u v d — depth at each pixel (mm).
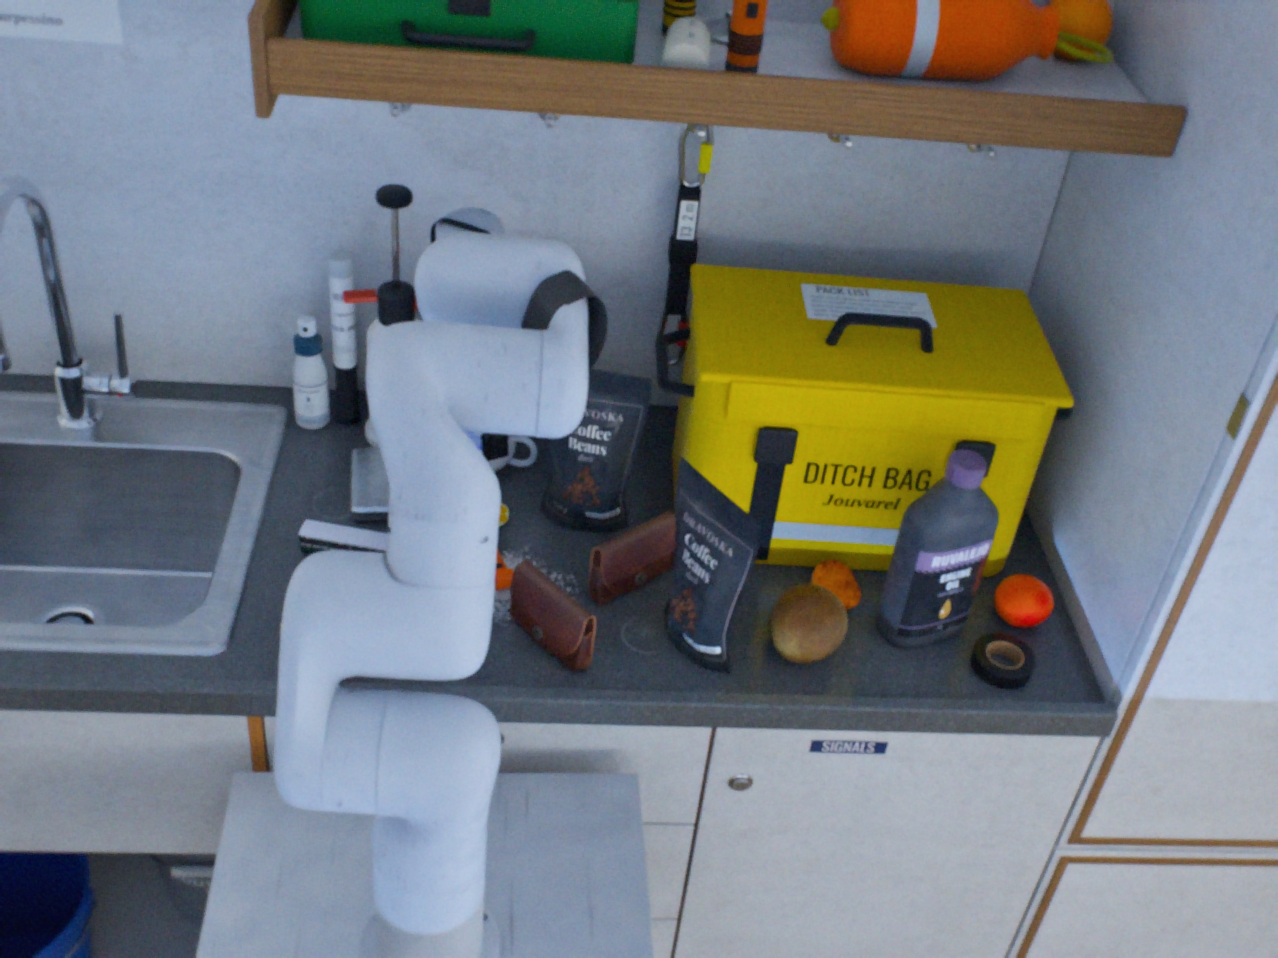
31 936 2047
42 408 1699
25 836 1492
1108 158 1542
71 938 1831
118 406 1718
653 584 1562
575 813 1381
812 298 1579
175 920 2097
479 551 1036
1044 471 1688
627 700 1399
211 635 1430
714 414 1477
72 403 1653
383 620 1020
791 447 1489
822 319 1545
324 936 1246
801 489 1536
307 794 1039
